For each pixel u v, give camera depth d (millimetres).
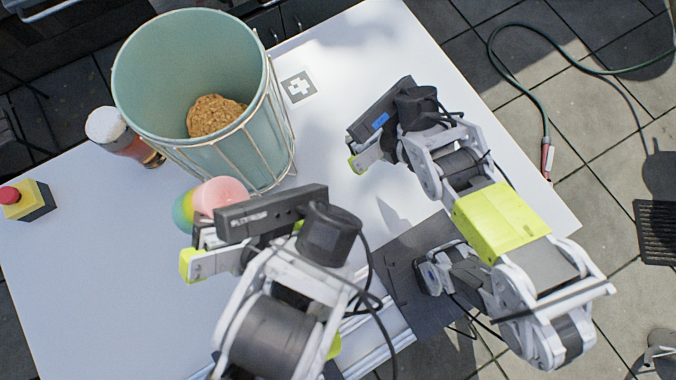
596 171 1533
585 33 1722
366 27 850
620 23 1738
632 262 1430
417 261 621
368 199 736
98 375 647
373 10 863
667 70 1668
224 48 522
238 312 239
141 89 480
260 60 491
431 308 654
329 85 808
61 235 715
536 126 1589
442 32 1722
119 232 717
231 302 232
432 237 689
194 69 554
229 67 571
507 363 1329
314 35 844
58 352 657
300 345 222
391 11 863
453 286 491
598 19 1744
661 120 1599
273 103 495
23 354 1333
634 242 1451
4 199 653
